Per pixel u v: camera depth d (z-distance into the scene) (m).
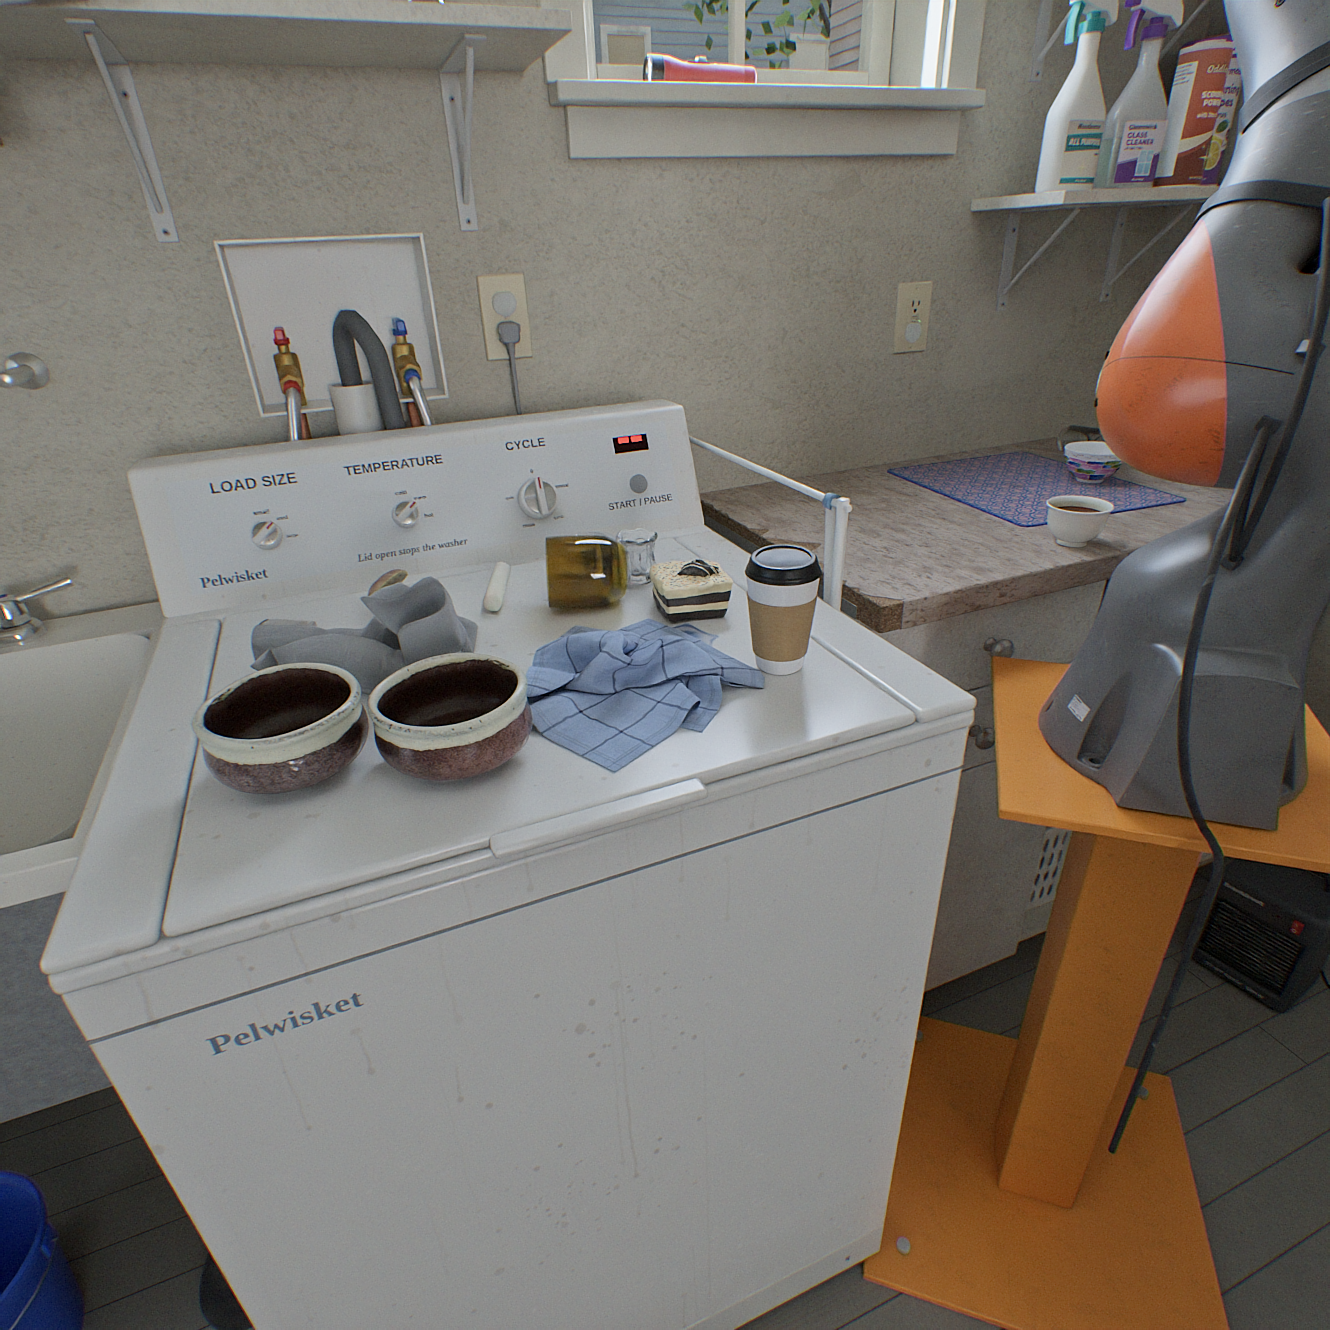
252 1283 0.644
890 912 0.764
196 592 0.913
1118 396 0.680
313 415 1.110
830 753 0.634
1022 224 1.410
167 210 0.954
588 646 0.709
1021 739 0.853
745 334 1.300
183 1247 1.162
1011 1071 1.174
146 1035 0.508
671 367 1.277
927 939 0.809
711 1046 0.745
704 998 0.710
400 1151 0.644
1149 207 1.497
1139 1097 1.285
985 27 1.237
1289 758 0.740
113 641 1.020
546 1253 0.787
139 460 0.932
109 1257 1.155
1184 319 0.640
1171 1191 1.160
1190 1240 1.103
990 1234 1.120
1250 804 0.700
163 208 0.952
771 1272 0.997
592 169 1.113
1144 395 0.661
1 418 0.981
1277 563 0.659
